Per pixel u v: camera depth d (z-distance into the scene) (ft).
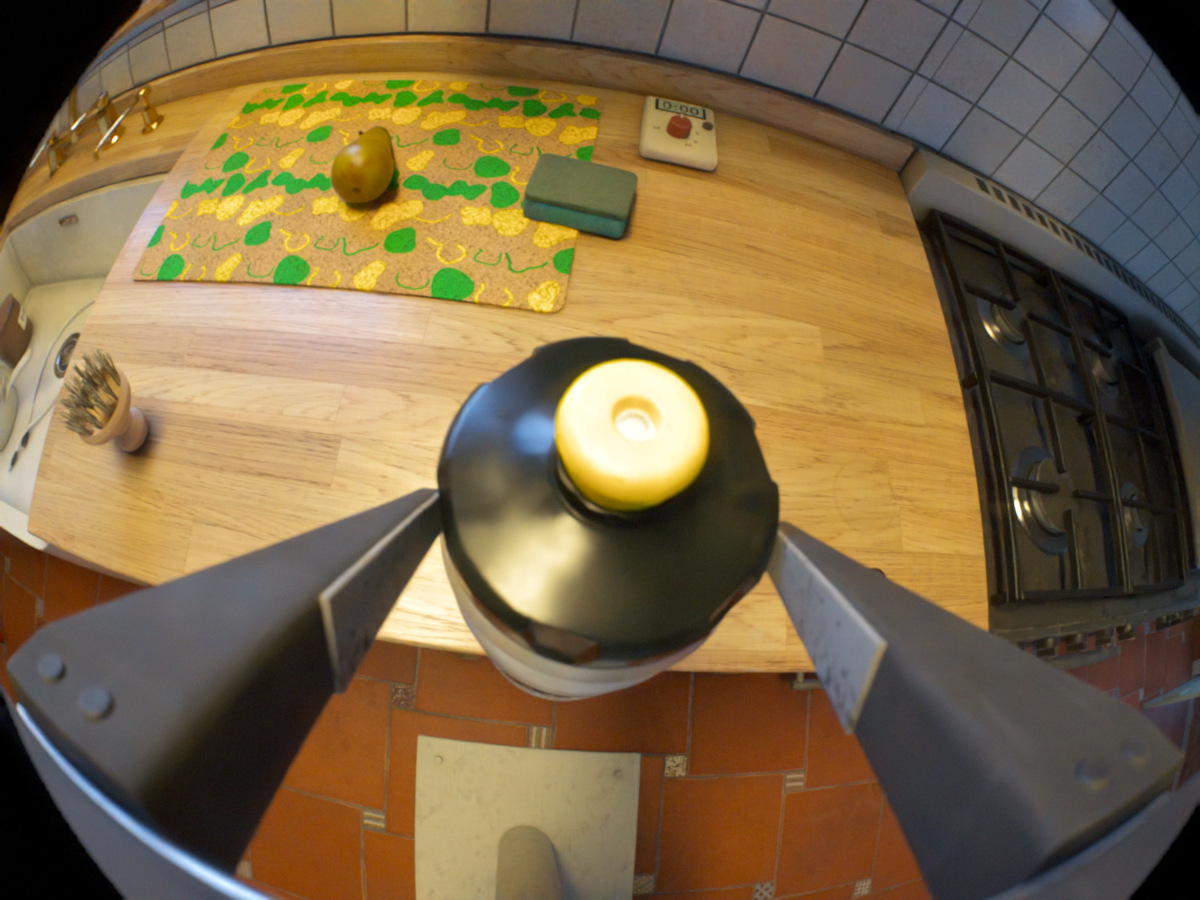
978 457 1.807
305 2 1.369
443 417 1.326
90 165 1.362
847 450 1.522
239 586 0.182
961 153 1.988
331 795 3.241
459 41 1.663
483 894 3.170
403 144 1.606
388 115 1.649
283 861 2.904
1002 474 1.643
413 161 1.584
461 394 1.355
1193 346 2.407
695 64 1.857
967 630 0.214
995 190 2.015
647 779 3.775
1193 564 1.907
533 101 1.789
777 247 1.746
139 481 1.086
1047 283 2.304
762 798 3.856
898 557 1.440
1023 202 2.072
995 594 1.595
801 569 0.308
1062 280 2.256
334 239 1.428
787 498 1.432
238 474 1.166
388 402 1.310
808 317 1.663
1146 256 2.118
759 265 1.698
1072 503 1.758
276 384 1.263
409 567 0.304
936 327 1.793
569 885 3.323
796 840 3.759
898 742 0.181
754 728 4.055
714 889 3.514
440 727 3.627
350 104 1.647
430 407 1.328
